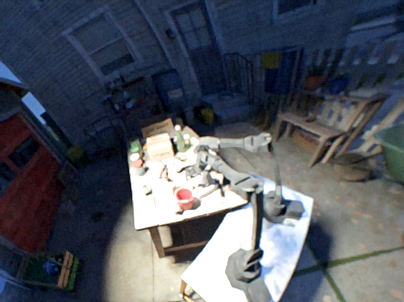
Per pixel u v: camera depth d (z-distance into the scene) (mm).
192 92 1877
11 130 2524
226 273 408
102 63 2083
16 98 2605
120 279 1452
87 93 2652
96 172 3180
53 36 1589
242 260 341
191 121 2064
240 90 1184
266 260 280
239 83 1090
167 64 1628
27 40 1652
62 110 3094
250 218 425
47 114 3283
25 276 1914
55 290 1866
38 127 3057
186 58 1333
